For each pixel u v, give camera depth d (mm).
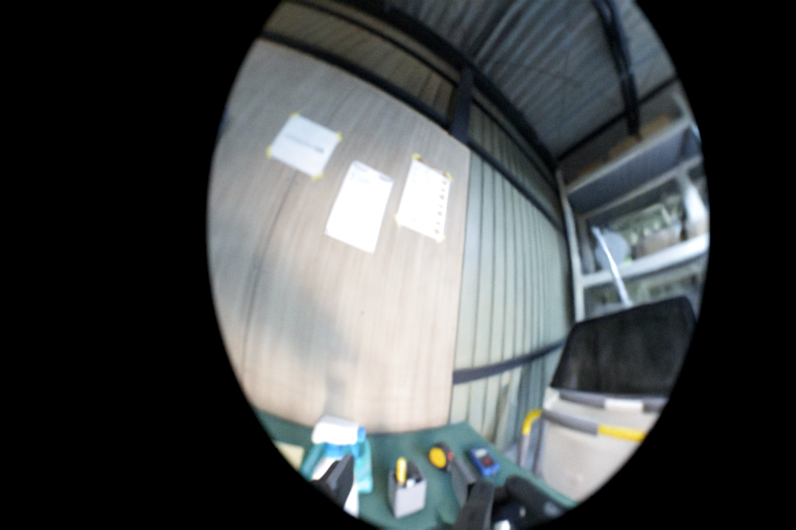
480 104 1648
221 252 167
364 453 221
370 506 106
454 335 657
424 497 166
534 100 2112
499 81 2040
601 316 666
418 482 181
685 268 1123
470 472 53
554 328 1514
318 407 269
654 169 1256
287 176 386
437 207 785
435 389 531
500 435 754
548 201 2274
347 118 592
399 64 1131
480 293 994
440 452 287
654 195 1849
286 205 372
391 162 691
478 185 1264
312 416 243
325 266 430
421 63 1318
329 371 338
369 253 541
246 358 159
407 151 761
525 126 2126
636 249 1113
